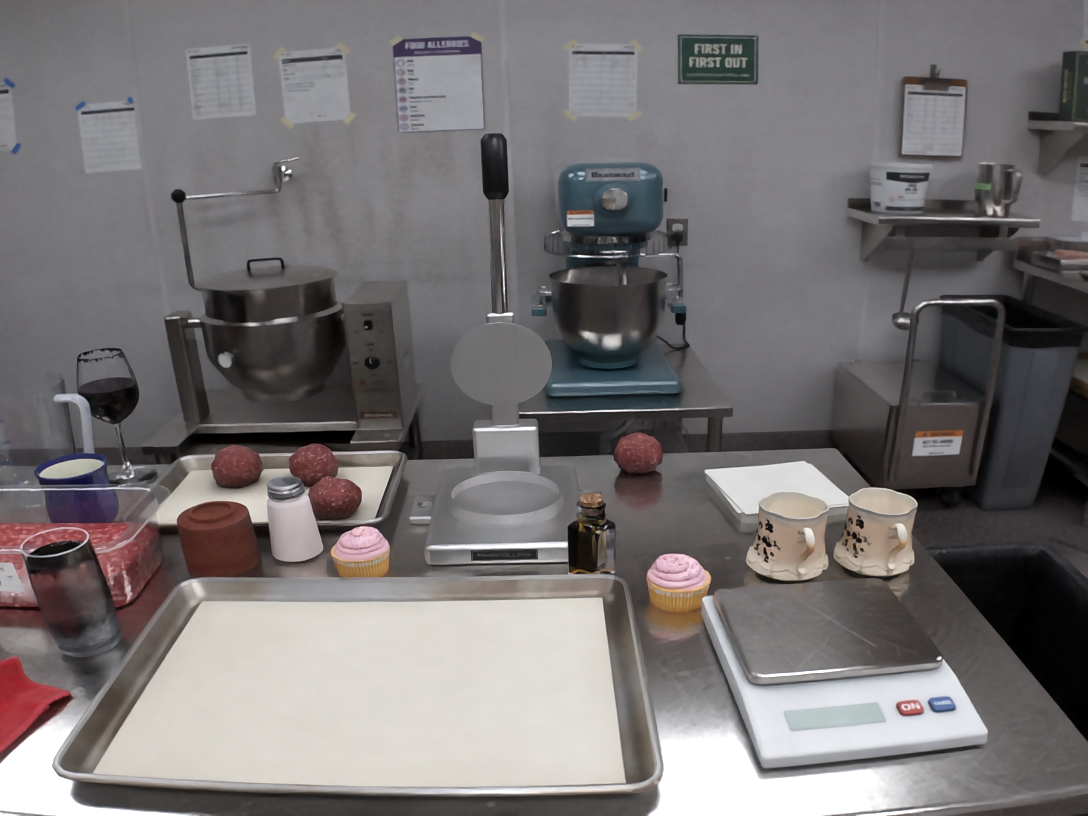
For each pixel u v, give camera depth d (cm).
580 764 63.4
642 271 269.0
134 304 305.6
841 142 286.3
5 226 292.1
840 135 285.3
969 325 282.1
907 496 90.0
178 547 99.9
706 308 310.2
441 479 112.6
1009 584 124.2
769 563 88.5
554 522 99.3
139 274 301.1
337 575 93.5
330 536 102.6
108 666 76.1
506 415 110.3
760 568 89.3
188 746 65.1
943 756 62.2
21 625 82.5
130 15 263.9
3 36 264.3
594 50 273.2
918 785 59.3
